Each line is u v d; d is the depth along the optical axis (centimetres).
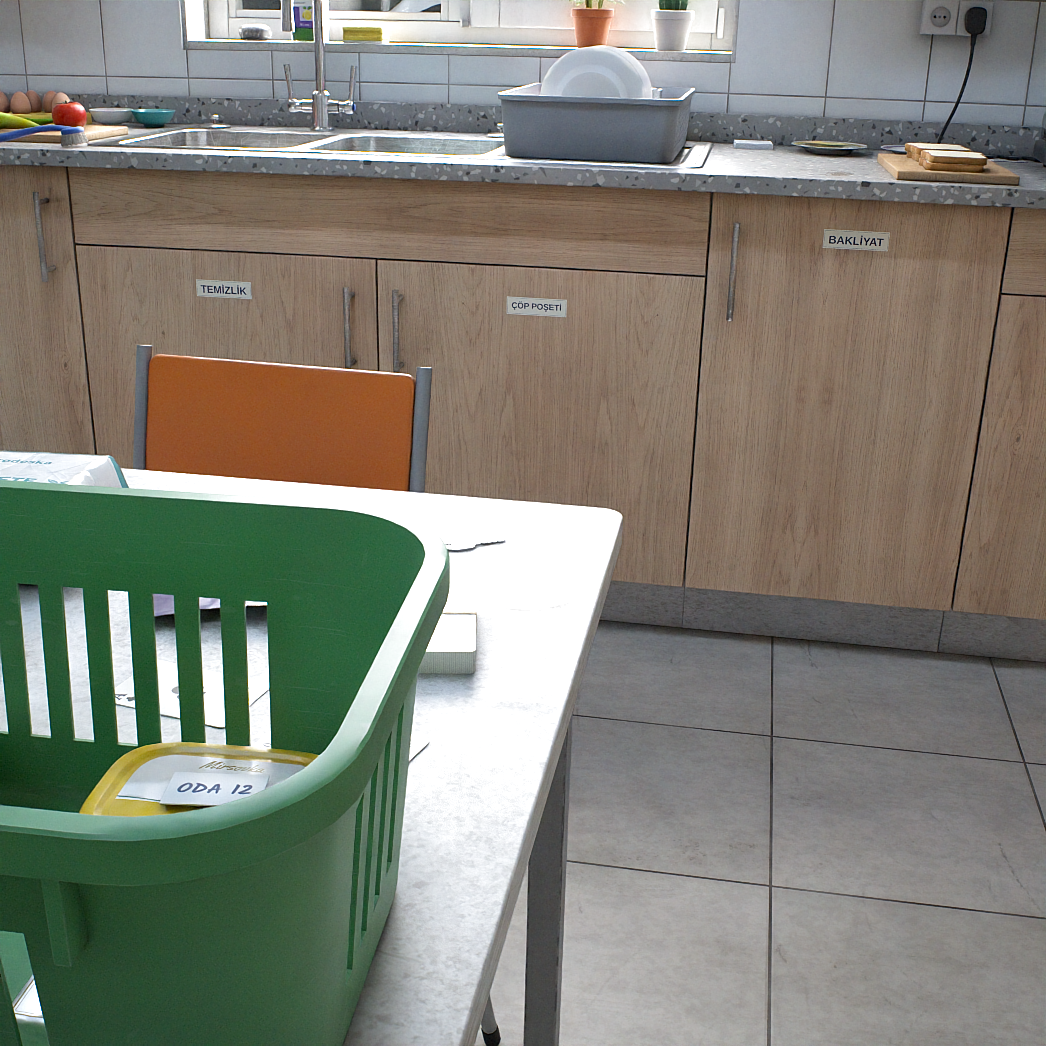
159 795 59.3
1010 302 218.7
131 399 255.2
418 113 280.2
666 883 183.0
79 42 288.9
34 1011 48.0
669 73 269.1
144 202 239.9
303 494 112.1
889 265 220.1
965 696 235.5
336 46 280.1
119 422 257.6
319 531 62.1
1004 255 216.2
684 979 164.6
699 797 203.4
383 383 126.1
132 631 65.0
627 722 224.7
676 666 244.4
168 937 40.1
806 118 266.4
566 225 227.5
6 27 290.5
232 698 65.3
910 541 237.2
